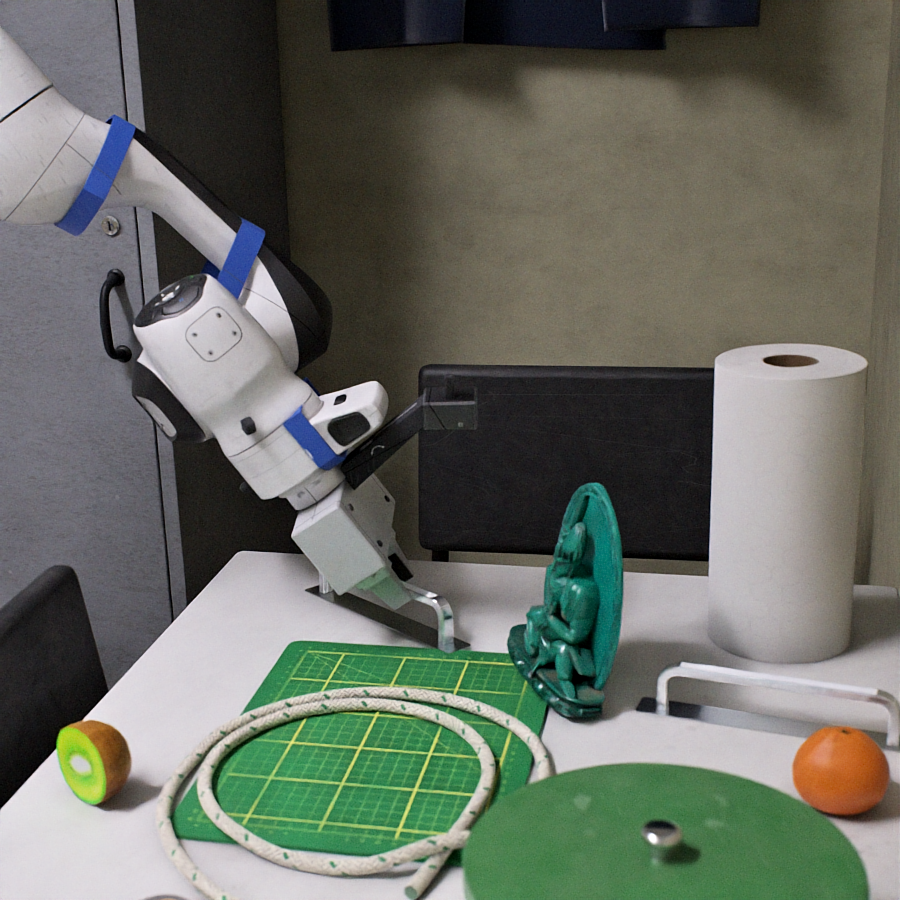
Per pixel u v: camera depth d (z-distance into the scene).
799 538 1.123
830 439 1.102
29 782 1.033
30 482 1.818
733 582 1.160
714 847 0.762
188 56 1.750
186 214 1.237
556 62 1.997
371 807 0.976
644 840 0.749
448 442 1.789
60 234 1.703
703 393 1.713
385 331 2.178
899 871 0.888
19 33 1.639
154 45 1.652
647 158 2.007
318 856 0.930
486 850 0.771
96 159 1.189
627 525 1.758
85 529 1.820
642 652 1.189
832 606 1.150
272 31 2.038
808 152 1.953
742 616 1.161
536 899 0.727
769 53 1.927
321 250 2.163
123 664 1.869
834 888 0.726
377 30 1.933
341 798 0.988
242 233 1.250
